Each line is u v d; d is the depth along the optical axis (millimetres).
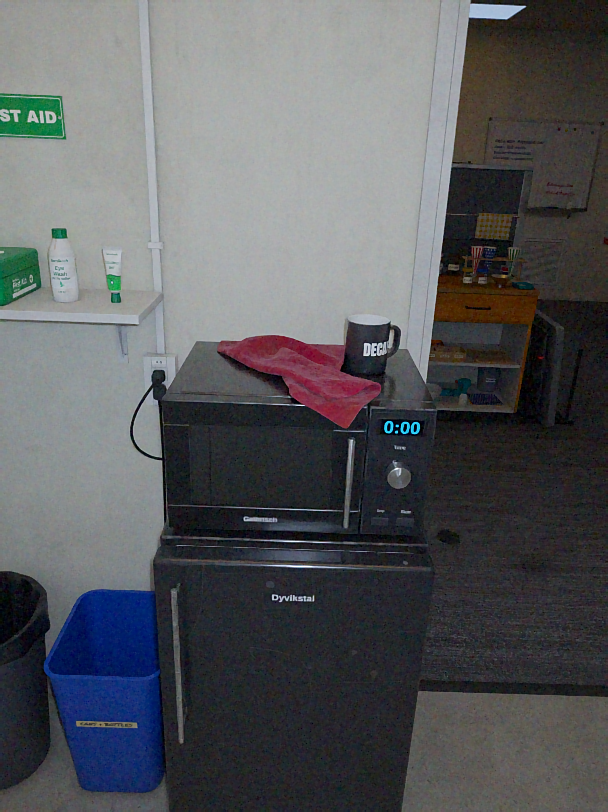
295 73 1224
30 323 1414
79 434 1518
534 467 3280
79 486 1572
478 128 6620
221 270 1369
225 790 1260
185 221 1330
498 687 1899
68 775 1584
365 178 1297
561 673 1964
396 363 1231
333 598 1080
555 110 6554
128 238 1343
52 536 1628
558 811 1546
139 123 1258
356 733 1200
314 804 1275
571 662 2009
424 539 1130
